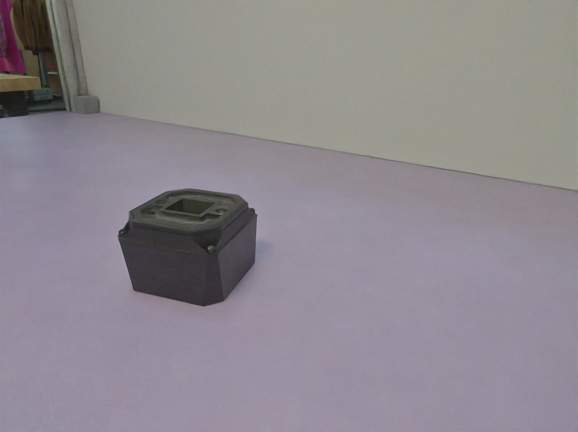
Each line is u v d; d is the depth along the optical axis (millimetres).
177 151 588
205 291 231
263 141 658
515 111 451
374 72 531
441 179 475
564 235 334
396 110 529
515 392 179
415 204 397
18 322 221
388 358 198
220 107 709
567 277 271
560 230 343
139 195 412
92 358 196
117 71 848
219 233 228
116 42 820
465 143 492
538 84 431
